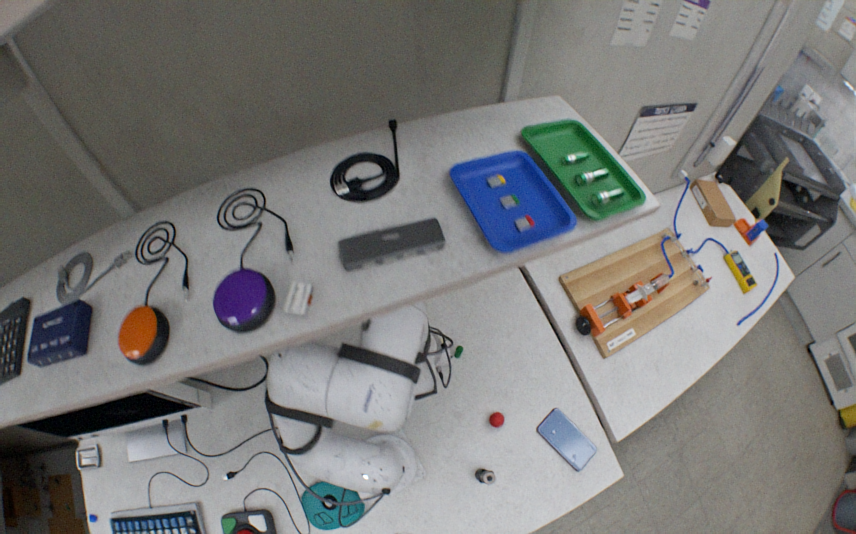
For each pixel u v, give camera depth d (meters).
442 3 0.330
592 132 0.451
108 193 0.330
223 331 0.295
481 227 0.337
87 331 0.279
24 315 0.279
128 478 0.583
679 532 1.011
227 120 0.355
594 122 0.612
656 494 1.133
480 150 0.420
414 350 0.351
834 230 1.070
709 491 1.090
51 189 0.282
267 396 0.361
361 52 0.354
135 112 0.284
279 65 0.328
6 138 0.195
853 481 0.783
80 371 0.259
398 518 0.602
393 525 0.593
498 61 0.427
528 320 0.838
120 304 0.305
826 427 1.094
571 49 0.440
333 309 0.309
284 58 0.323
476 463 0.664
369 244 0.330
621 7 0.385
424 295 0.321
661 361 0.746
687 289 0.833
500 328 0.828
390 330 0.346
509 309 0.855
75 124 0.248
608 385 0.724
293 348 0.349
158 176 0.366
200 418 0.693
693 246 0.936
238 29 0.272
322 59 0.343
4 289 0.307
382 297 0.315
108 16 0.188
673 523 1.042
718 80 0.607
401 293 0.317
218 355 0.282
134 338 0.259
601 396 0.711
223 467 0.637
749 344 1.476
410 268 0.331
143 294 0.313
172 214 0.372
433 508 0.614
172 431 0.659
